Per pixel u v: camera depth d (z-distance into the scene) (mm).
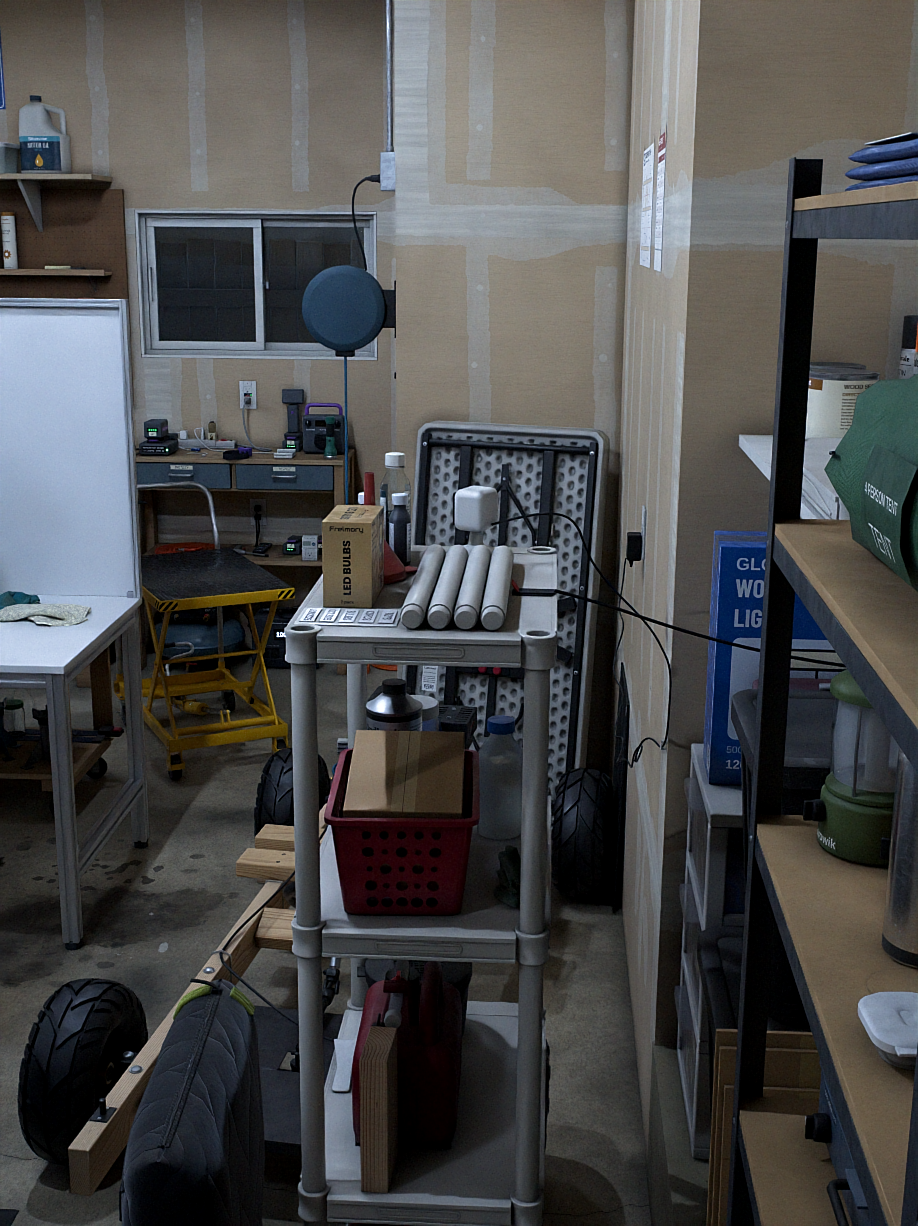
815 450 2036
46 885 4152
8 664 3589
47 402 4139
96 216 6057
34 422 4155
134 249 6103
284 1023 3047
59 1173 2884
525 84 4483
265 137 5962
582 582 4508
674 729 2643
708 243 2432
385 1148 2003
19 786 4890
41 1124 2751
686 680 2619
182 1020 2135
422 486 4663
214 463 5964
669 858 2705
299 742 1855
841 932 1388
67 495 4202
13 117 6000
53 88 5963
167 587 4919
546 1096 2864
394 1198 2011
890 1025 1166
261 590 4885
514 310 4652
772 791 1666
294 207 6023
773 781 1663
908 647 1091
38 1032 2801
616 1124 3057
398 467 2225
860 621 1164
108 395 4124
